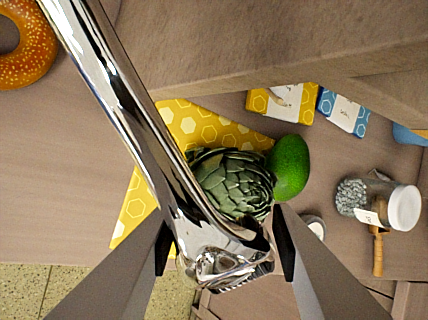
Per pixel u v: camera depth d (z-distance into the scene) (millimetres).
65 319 64
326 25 135
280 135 553
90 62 78
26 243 374
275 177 440
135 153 87
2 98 352
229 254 100
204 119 477
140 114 83
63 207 391
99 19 76
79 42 77
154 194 92
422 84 189
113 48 78
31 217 375
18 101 360
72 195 395
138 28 329
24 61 329
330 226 634
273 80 174
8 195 362
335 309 69
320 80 158
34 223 377
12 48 353
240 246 99
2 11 328
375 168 692
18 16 329
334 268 84
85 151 399
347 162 645
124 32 365
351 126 627
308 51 140
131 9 362
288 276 96
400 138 705
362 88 166
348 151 644
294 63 146
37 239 379
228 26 195
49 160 379
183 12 250
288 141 506
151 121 85
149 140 86
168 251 107
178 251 98
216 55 199
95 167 406
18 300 1172
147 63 289
